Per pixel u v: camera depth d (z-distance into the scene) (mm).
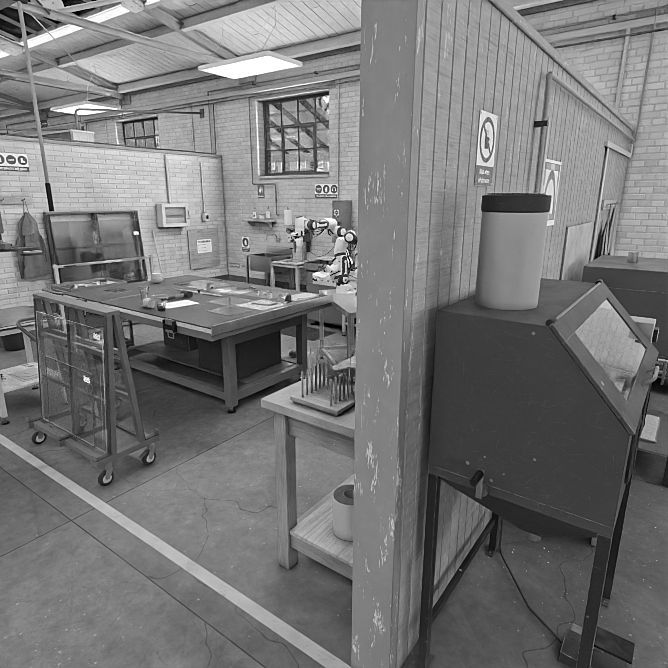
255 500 2957
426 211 1472
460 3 1433
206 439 3695
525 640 2038
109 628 2090
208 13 6101
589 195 3540
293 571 2401
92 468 3303
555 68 2324
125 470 3279
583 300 1665
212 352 4574
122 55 7792
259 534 2661
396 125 1323
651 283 2927
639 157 4790
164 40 7070
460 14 1444
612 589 2305
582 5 4803
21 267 5915
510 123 1944
